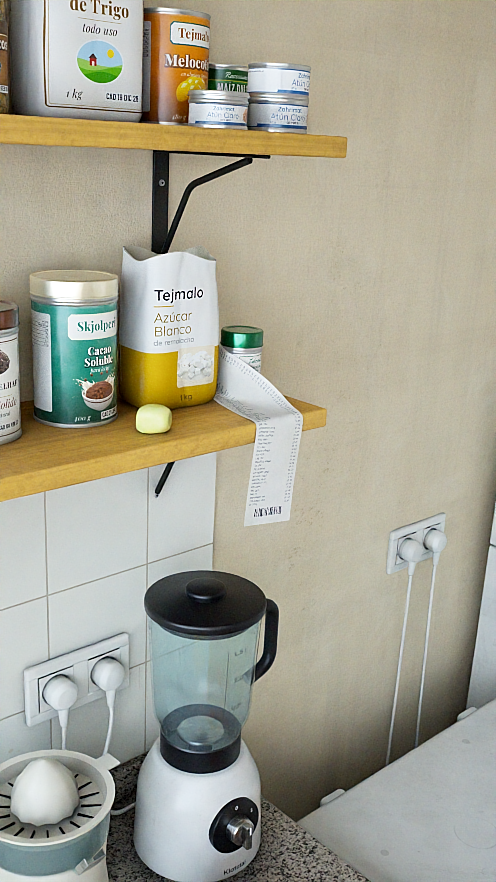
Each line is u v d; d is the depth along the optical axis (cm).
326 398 137.4
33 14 80.7
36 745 116.0
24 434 90.6
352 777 170.9
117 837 120.5
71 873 98.5
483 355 163.1
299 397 133.3
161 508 119.7
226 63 109.0
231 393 107.0
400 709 176.2
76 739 120.3
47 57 81.3
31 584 108.9
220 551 130.6
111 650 119.1
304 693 153.5
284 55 114.6
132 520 116.9
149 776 113.4
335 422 140.2
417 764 145.9
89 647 116.7
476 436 168.6
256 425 97.8
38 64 81.7
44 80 82.0
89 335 90.9
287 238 123.3
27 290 99.3
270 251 121.8
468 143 144.3
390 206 135.7
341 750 165.9
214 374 103.8
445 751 149.4
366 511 151.7
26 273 98.6
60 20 80.6
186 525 123.6
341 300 133.8
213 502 125.9
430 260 145.6
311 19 116.0
